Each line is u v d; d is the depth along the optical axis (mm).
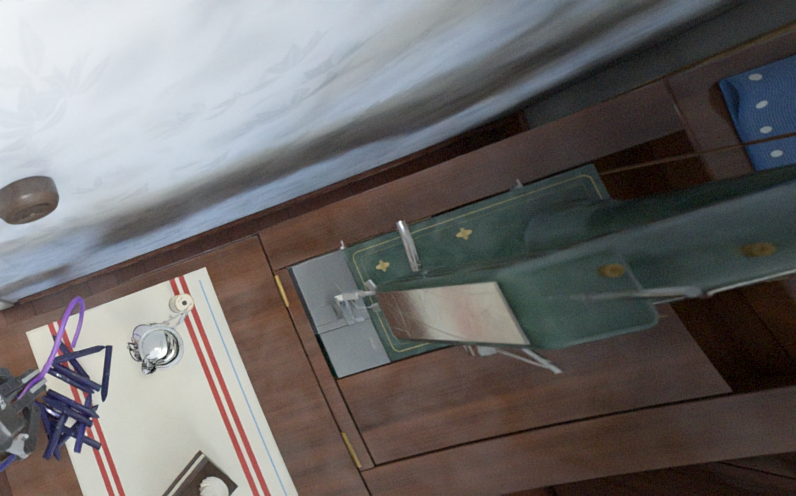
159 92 311
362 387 552
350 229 560
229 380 554
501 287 332
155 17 232
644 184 606
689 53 1048
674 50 1060
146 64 270
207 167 560
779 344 583
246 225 1325
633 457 547
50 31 212
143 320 559
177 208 760
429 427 550
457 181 561
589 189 557
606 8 605
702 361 550
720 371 624
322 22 313
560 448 548
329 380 553
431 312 389
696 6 830
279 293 558
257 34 290
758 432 547
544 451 548
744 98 554
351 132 691
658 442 548
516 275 326
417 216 560
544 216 550
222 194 788
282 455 550
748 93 553
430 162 1325
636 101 562
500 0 422
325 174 1035
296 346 555
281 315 557
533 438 548
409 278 416
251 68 333
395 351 552
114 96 292
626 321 321
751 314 586
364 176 1276
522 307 327
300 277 557
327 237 560
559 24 583
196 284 560
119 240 873
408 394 551
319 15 302
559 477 547
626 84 1119
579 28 644
